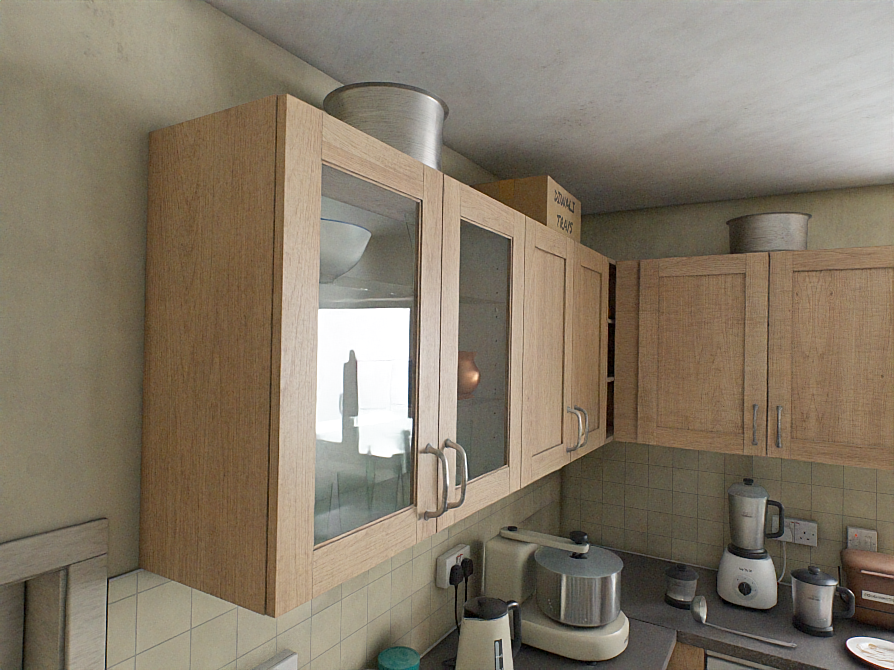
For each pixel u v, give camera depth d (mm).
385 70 1269
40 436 804
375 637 1460
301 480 802
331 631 1317
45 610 847
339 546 873
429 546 1678
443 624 1753
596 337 2079
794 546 2184
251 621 1117
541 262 1602
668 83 1305
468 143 1724
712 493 2336
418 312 1060
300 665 1233
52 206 814
